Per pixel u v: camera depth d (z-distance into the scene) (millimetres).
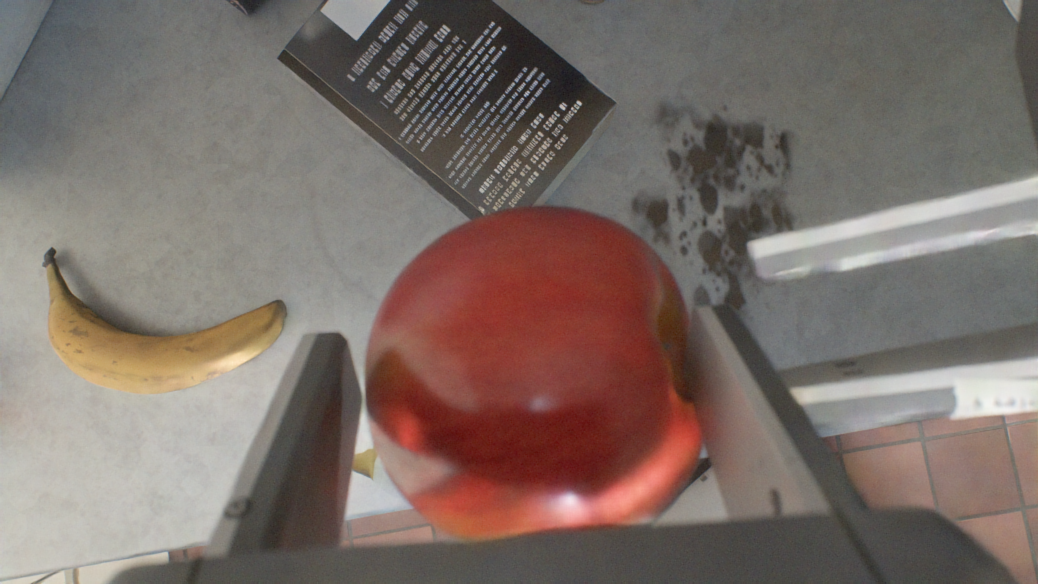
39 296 420
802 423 101
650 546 71
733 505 117
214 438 413
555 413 113
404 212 420
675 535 72
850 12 425
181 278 419
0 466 414
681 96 423
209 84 426
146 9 430
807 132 421
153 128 425
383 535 1267
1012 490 1260
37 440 414
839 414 123
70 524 411
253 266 419
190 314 418
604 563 69
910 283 415
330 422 116
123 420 415
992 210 110
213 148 424
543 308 118
